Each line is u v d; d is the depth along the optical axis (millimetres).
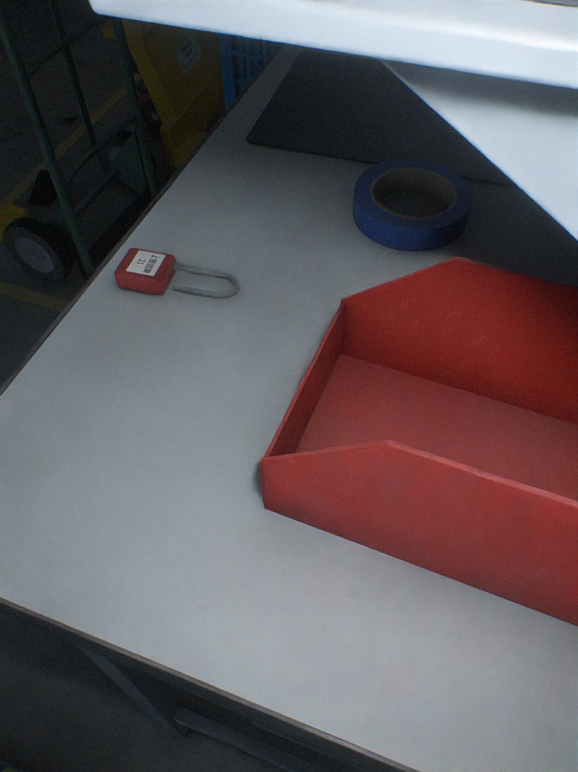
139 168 1928
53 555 402
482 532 331
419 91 131
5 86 2519
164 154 2205
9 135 2295
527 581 352
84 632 372
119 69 2594
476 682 353
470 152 670
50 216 1998
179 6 114
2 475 439
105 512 420
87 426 463
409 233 562
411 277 409
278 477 376
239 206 623
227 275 544
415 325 441
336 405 466
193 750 1081
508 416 457
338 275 559
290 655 363
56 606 382
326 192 635
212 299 543
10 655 1181
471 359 444
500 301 395
